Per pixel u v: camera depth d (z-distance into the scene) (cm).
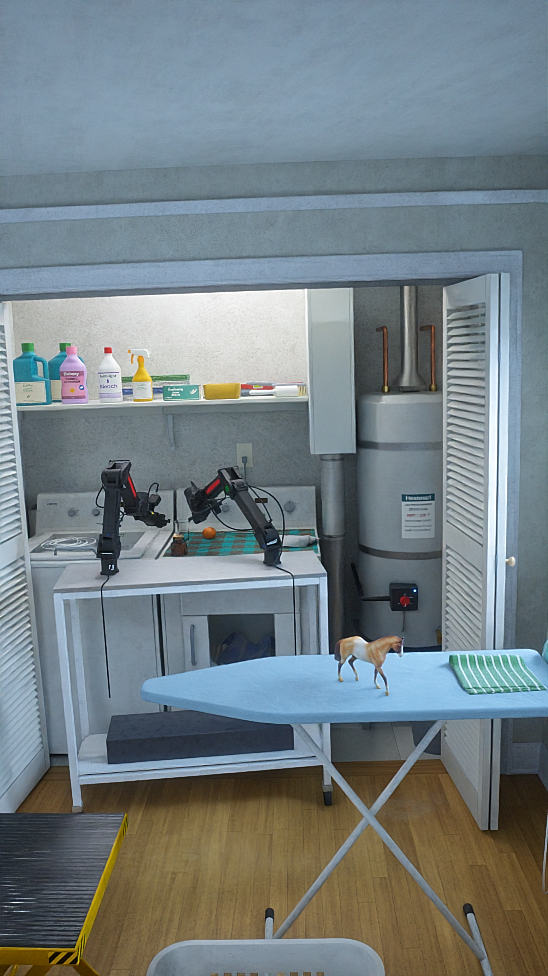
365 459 348.9
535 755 312.2
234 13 152.8
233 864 263.0
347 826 282.6
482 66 185.9
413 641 349.4
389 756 331.5
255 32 162.5
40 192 279.9
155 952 223.4
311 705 189.7
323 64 182.3
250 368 385.3
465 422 276.5
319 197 275.7
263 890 249.3
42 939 145.6
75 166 270.5
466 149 264.9
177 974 189.7
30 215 279.7
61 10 148.0
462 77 193.4
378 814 289.4
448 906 238.5
